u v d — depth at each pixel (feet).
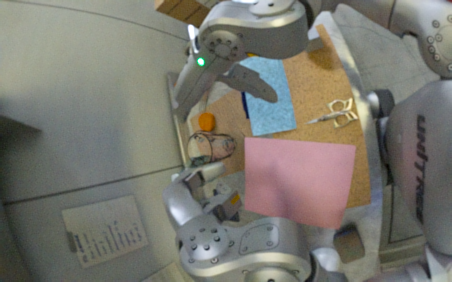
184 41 2.247
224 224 1.784
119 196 1.175
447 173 0.239
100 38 1.164
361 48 2.877
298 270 0.276
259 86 0.727
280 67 1.277
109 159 1.179
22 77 0.518
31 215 0.489
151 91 1.672
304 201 1.279
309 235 1.269
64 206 0.747
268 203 1.469
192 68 0.587
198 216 0.489
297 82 1.235
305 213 1.278
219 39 0.424
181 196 0.594
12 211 0.364
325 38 1.055
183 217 0.516
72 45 0.905
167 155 1.700
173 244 1.456
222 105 1.635
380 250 2.787
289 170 1.336
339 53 1.024
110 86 1.271
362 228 1.007
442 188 0.256
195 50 0.518
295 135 1.289
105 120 1.202
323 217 1.196
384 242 2.750
